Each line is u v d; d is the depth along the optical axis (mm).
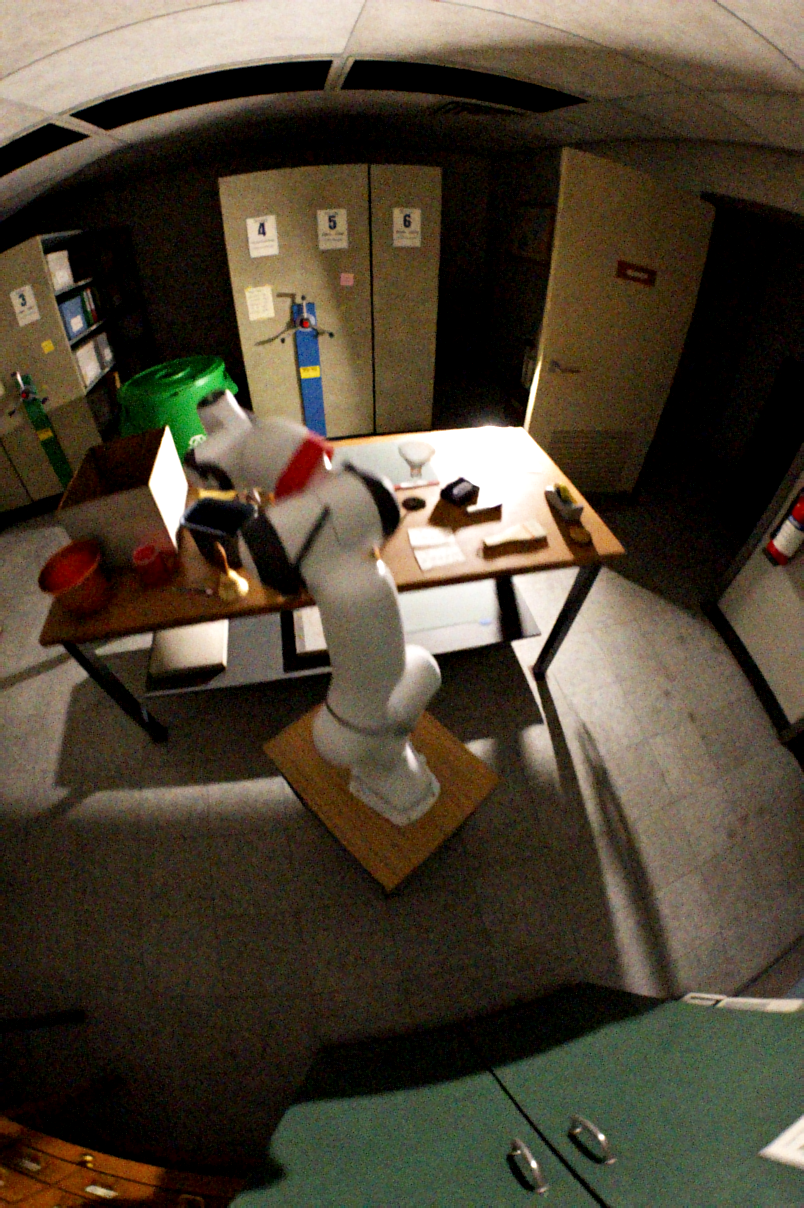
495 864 1295
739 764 1417
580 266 1368
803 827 1149
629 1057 386
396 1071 615
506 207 2782
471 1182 184
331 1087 554
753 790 1325
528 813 1409
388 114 1540
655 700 1674
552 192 2135
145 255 2824
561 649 1879
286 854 1335
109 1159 235
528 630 1686
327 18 456
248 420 759
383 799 879
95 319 2279
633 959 992
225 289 3323
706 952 936
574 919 1131
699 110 582
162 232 2701
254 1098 725
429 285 2168
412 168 1574
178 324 3469
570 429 2055
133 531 1092
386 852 837
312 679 1810
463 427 3281
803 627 1326
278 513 492
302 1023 936
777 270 1657
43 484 2571
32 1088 525
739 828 1232
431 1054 689
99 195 2191
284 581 492
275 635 1693
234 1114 669
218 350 3799
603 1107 271
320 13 423
